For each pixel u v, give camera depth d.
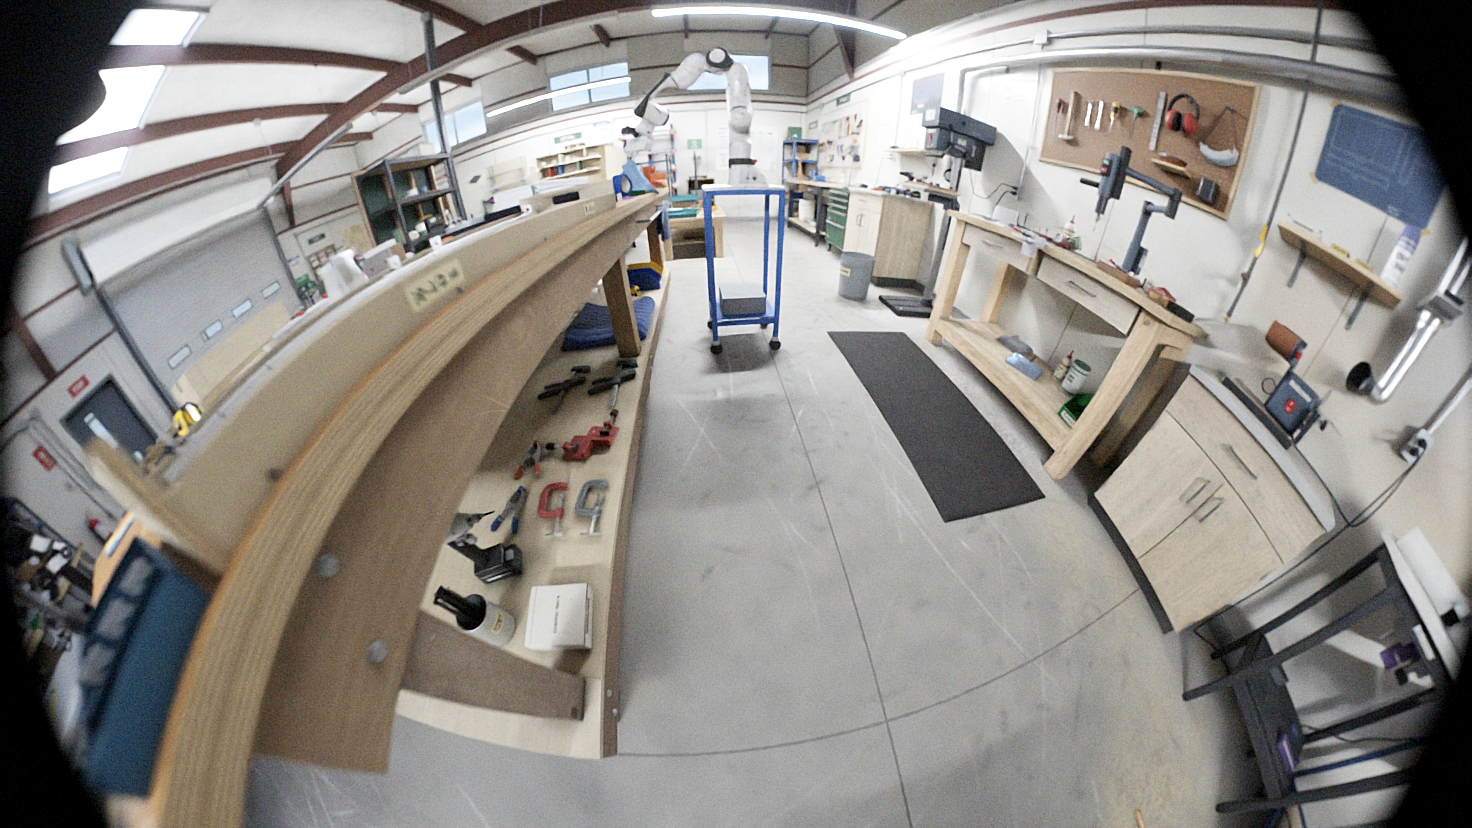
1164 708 0.398
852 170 3.612
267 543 0.060
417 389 0.189
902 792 0.504
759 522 1.102
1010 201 1.547
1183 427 0.574
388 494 0.188
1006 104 1.188
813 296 2.628
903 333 2.155
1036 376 1.411
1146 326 0.648
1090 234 1.070
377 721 0.110
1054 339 1.524
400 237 1.806
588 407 1.173
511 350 0.401
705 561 0.999
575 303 0.636
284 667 0.059
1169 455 0.636
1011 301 1.814
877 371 1.775
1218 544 0.411
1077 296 0.927
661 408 1.543
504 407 0.384
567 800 0.481
